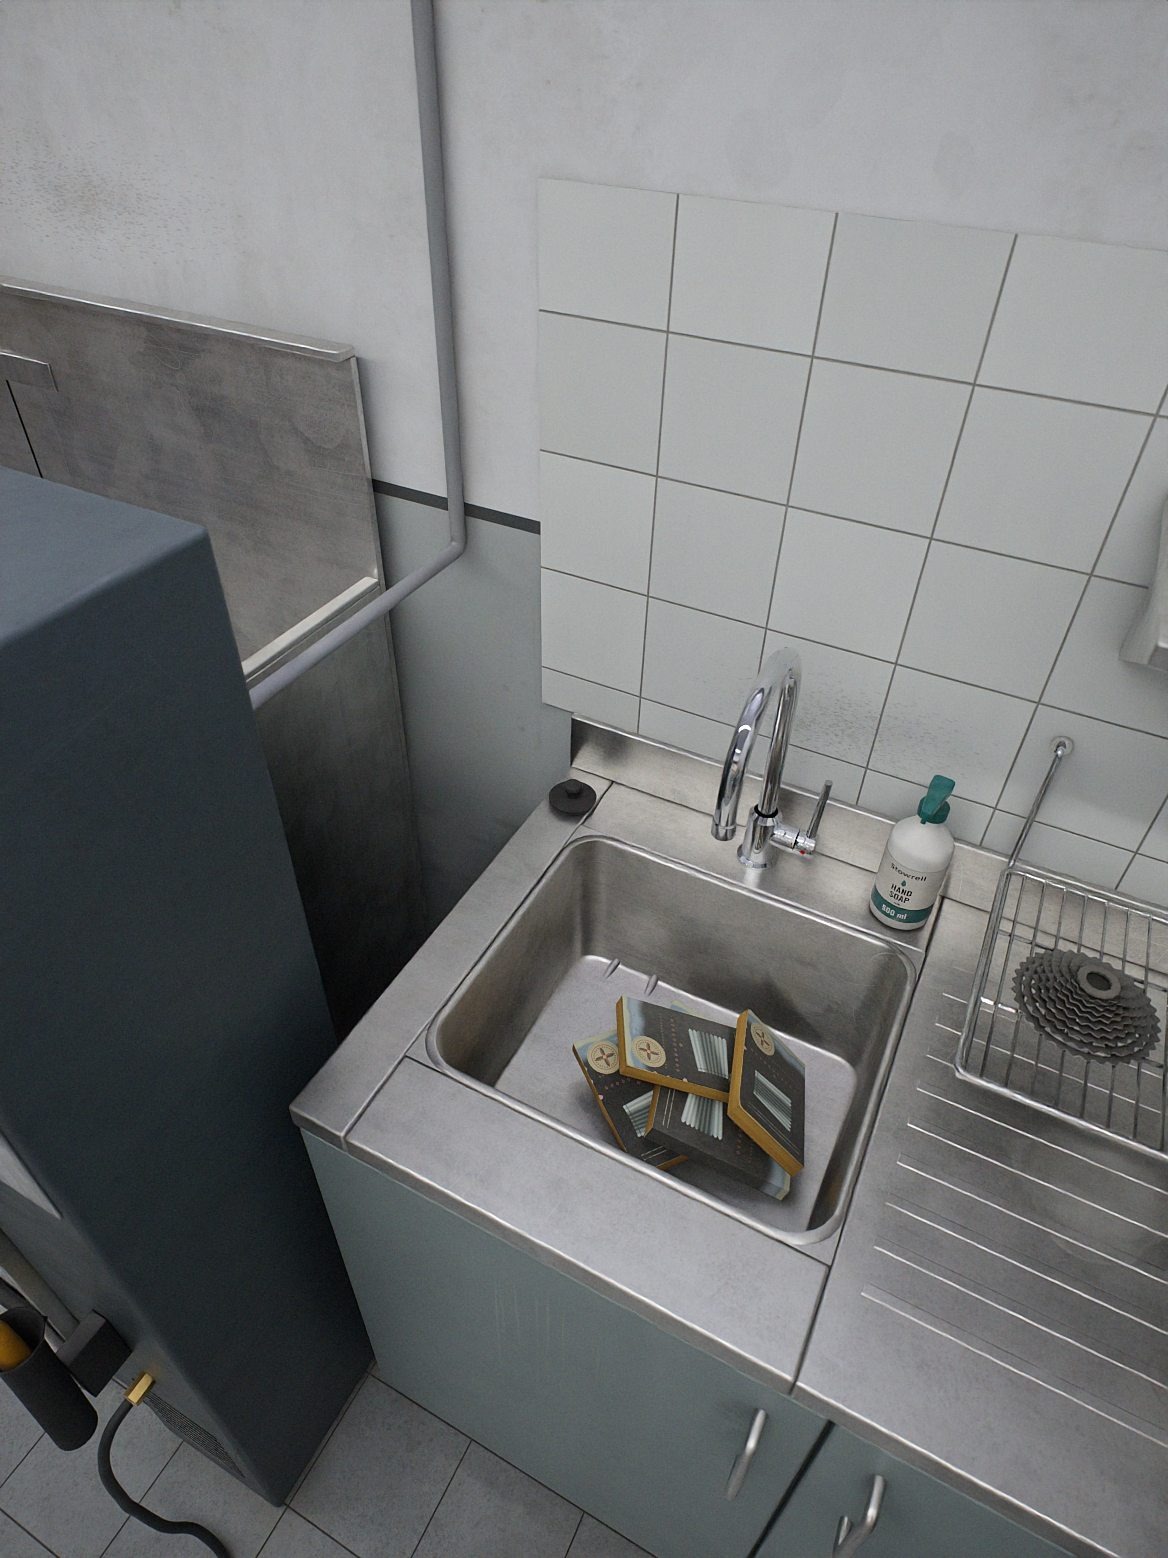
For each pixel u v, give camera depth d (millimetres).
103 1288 937
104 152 1148
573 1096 1221
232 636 752
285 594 1414
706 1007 1330
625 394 1012
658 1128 1097
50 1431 1033
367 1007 1671
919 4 726
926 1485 777
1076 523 880
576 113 881
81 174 1183
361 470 1208
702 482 1029
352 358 1120
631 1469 1131
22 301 1314
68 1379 1022
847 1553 839
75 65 1097
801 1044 1288
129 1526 1409
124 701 676
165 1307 966
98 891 710
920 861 1071
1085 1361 795
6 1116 700
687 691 1203
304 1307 1264
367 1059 996
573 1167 912
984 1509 753
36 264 1306
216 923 846
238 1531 1408
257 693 964
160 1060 836
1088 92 711
